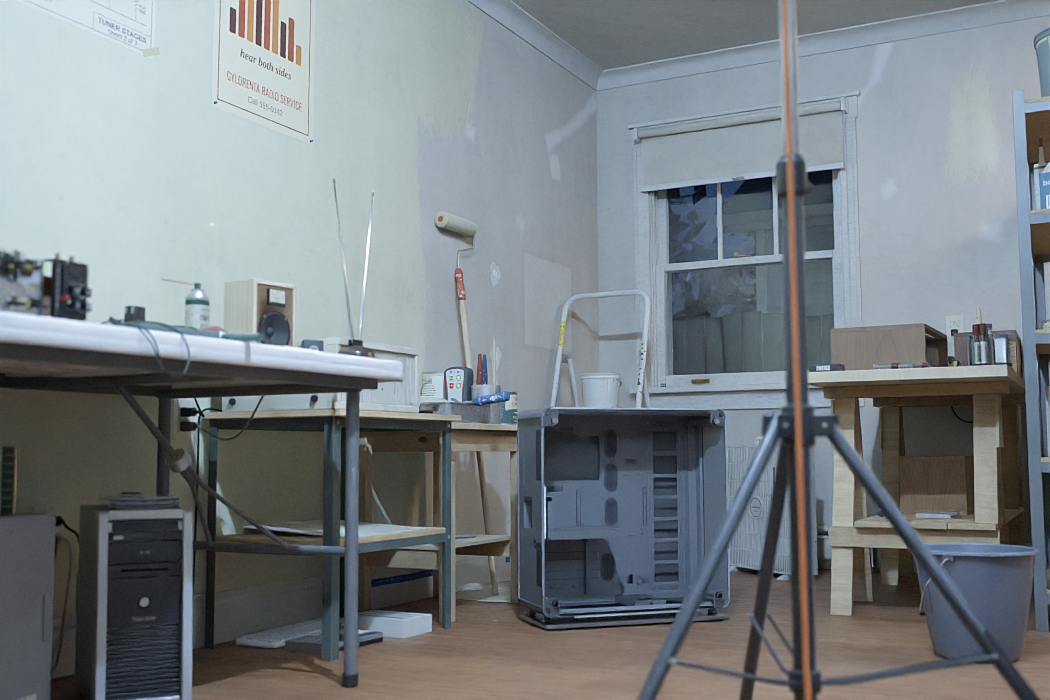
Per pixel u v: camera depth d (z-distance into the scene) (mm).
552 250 5156
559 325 5186
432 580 4094
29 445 2610
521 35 4955
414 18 4188
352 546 2538
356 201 3807
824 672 2650
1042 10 4739
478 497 4450
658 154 5458
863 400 4952
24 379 2508
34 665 2151
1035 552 2749
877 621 3440
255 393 2703
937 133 4910
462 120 4473
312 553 2591
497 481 4594
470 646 3033
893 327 3603
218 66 3232
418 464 4075
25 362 2137
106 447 2810
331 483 2873
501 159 4752
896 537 3549
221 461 3171
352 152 3799
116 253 2867
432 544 3575
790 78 1643
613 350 5541
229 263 3237
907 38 4992
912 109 4967
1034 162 4059
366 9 3912
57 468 2676
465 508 4357
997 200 4775
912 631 3245
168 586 2317
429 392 3940
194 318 2434
